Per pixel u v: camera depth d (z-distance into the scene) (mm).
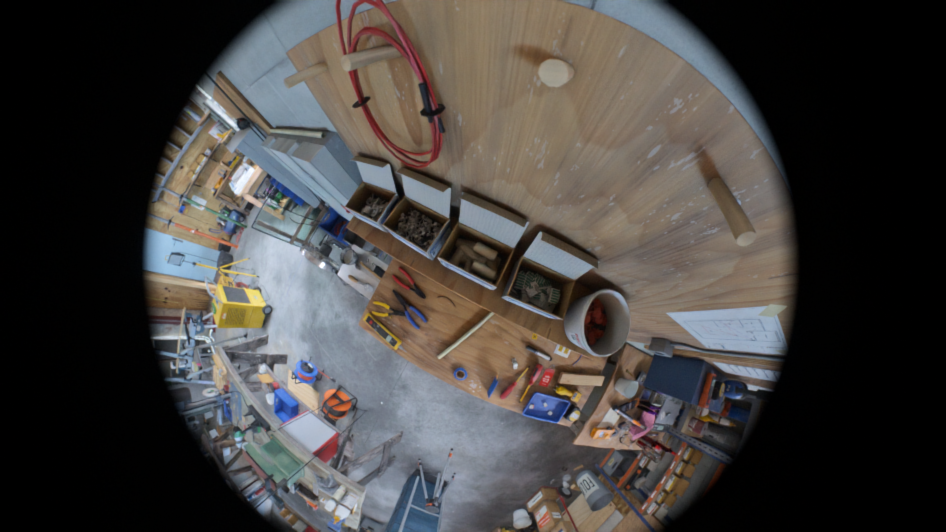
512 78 91
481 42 69
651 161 85
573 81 72
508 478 1092
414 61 77
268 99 185
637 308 306
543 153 149
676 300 188
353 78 98
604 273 279
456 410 1338
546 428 1262
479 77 100
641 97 53
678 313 207
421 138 206
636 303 291
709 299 126
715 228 72
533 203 231
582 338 269
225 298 857
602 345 300
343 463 781
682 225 102
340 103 169
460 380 659
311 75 94
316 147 272
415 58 76
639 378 595
